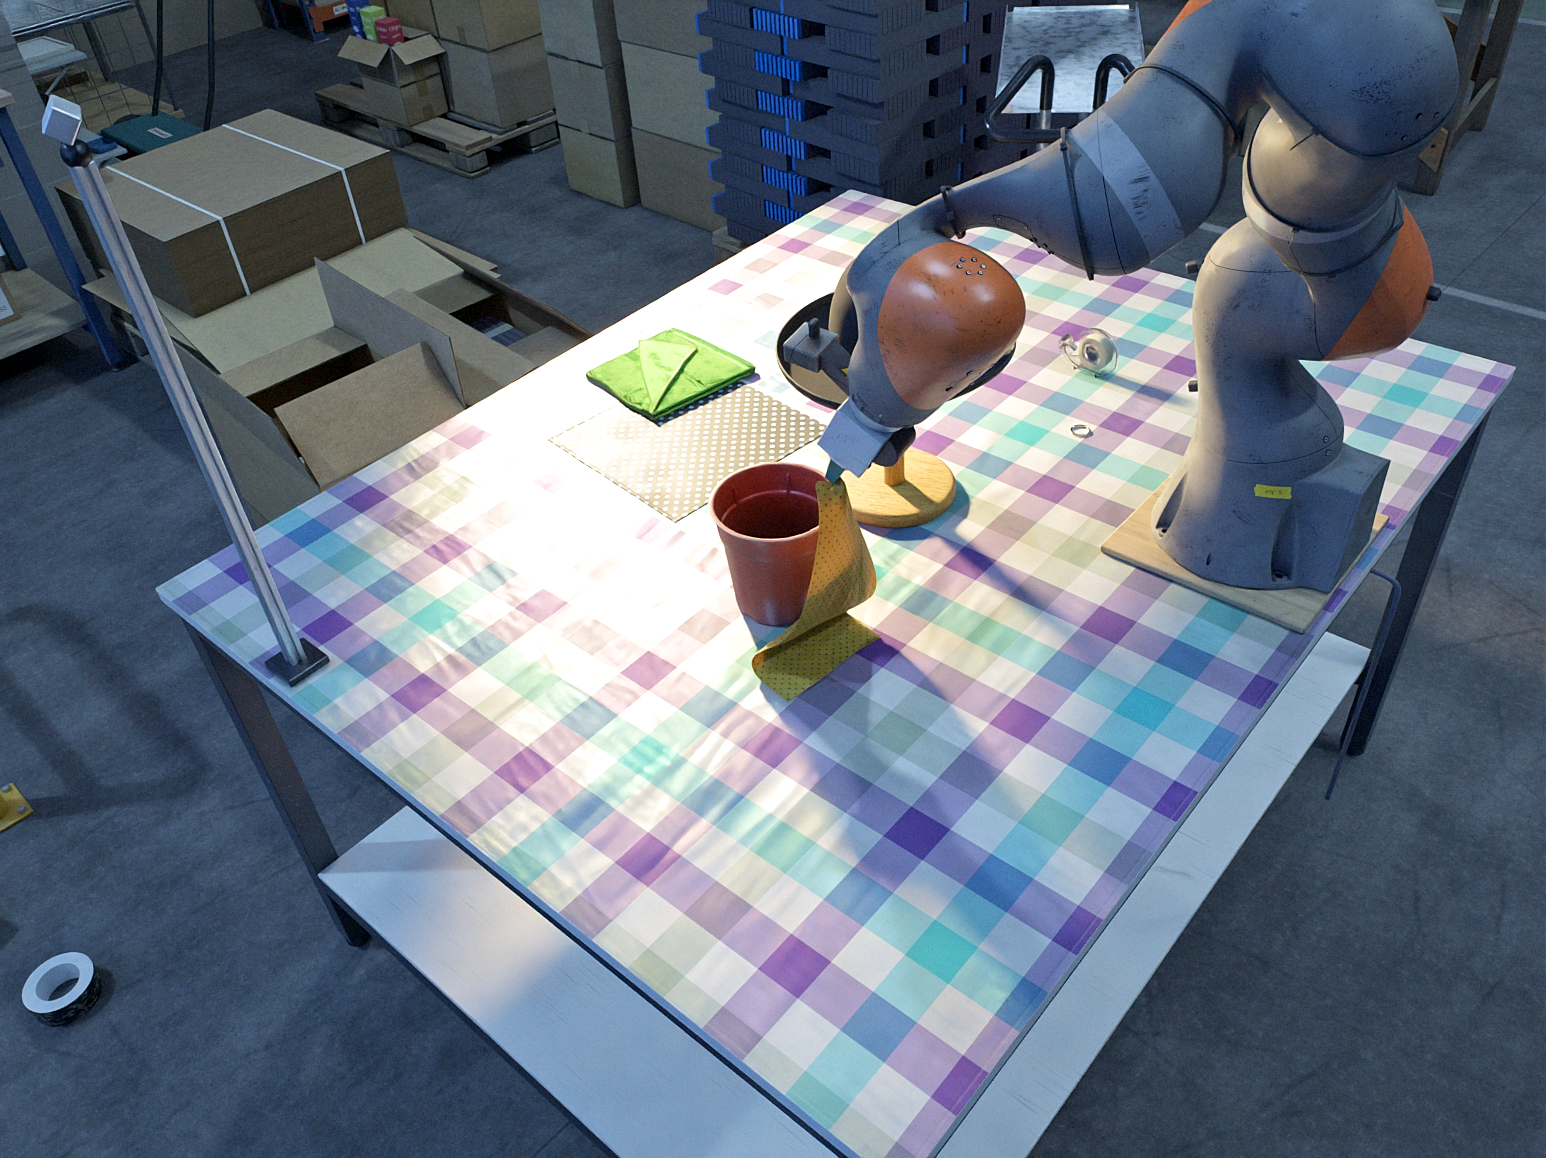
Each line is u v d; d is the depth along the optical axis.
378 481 1.903
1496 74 4.539
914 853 1.292
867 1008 1.161
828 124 3.551
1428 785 2.367
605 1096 1.773
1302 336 1.356
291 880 2.406
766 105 3.718
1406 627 2.204
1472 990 2.041
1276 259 1.338
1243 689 1.432
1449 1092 1.916
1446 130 4.125
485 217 4.790
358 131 5.588
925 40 3.401
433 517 1.819
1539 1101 1.895
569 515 1.796
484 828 1.362
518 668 1.556
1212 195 1.034
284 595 1.706
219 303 3.591
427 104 5.231
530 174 5.091
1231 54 1.016
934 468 1.780
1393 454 1.753
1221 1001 2.061
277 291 3.651
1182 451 1.799
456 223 4.768
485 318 2.977
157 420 3.799
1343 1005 2.039
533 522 1.790
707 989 1.189
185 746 2.710
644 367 2.058
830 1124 1.079
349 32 6.907
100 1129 2.043
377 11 5.026
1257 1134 1.890
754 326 2.185
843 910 1.245
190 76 6.506
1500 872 2.208
